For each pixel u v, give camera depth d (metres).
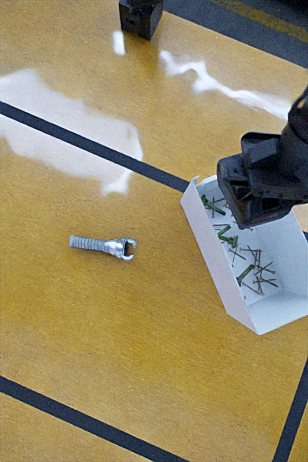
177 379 0.567
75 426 0.554
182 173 0.611
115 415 0.557
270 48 1.410
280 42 1.414
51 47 0.635
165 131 0.620
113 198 0.602
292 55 1.408
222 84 0.634
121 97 0.626
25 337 0.569
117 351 0.570
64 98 0.623
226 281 0.481
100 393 0.561
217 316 0.581
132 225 0.597
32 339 0.569
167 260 0.591
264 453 0.556
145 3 0.544
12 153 0.608
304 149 0.246
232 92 0.632
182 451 0.553
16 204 0.597
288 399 0.567
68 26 0.641
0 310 0.574
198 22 1.416
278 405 0.566
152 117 0.622
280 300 0.528
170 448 0.553
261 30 1.419
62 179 0.604
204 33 0.646
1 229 0.591
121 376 0.565
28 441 0.549
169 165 0.612
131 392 0.562
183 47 0.641
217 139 0.620
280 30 1.421
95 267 0.586
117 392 0.562
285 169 0.277
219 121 0.625
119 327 0.575
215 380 0.568
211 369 0.570
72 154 0.610
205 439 0.556
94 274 0.585
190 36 0.644
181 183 0.608
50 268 0.584
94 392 0.561
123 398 0.561
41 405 0.556
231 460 0.553
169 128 0.621
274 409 0.565
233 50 0.643
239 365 0.572
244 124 0.625
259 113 0.628
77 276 0.584
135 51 0.638
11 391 0.558
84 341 0.571
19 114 0.617
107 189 0.604
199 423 0.559
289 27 1.423
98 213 0.598
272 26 1.422
